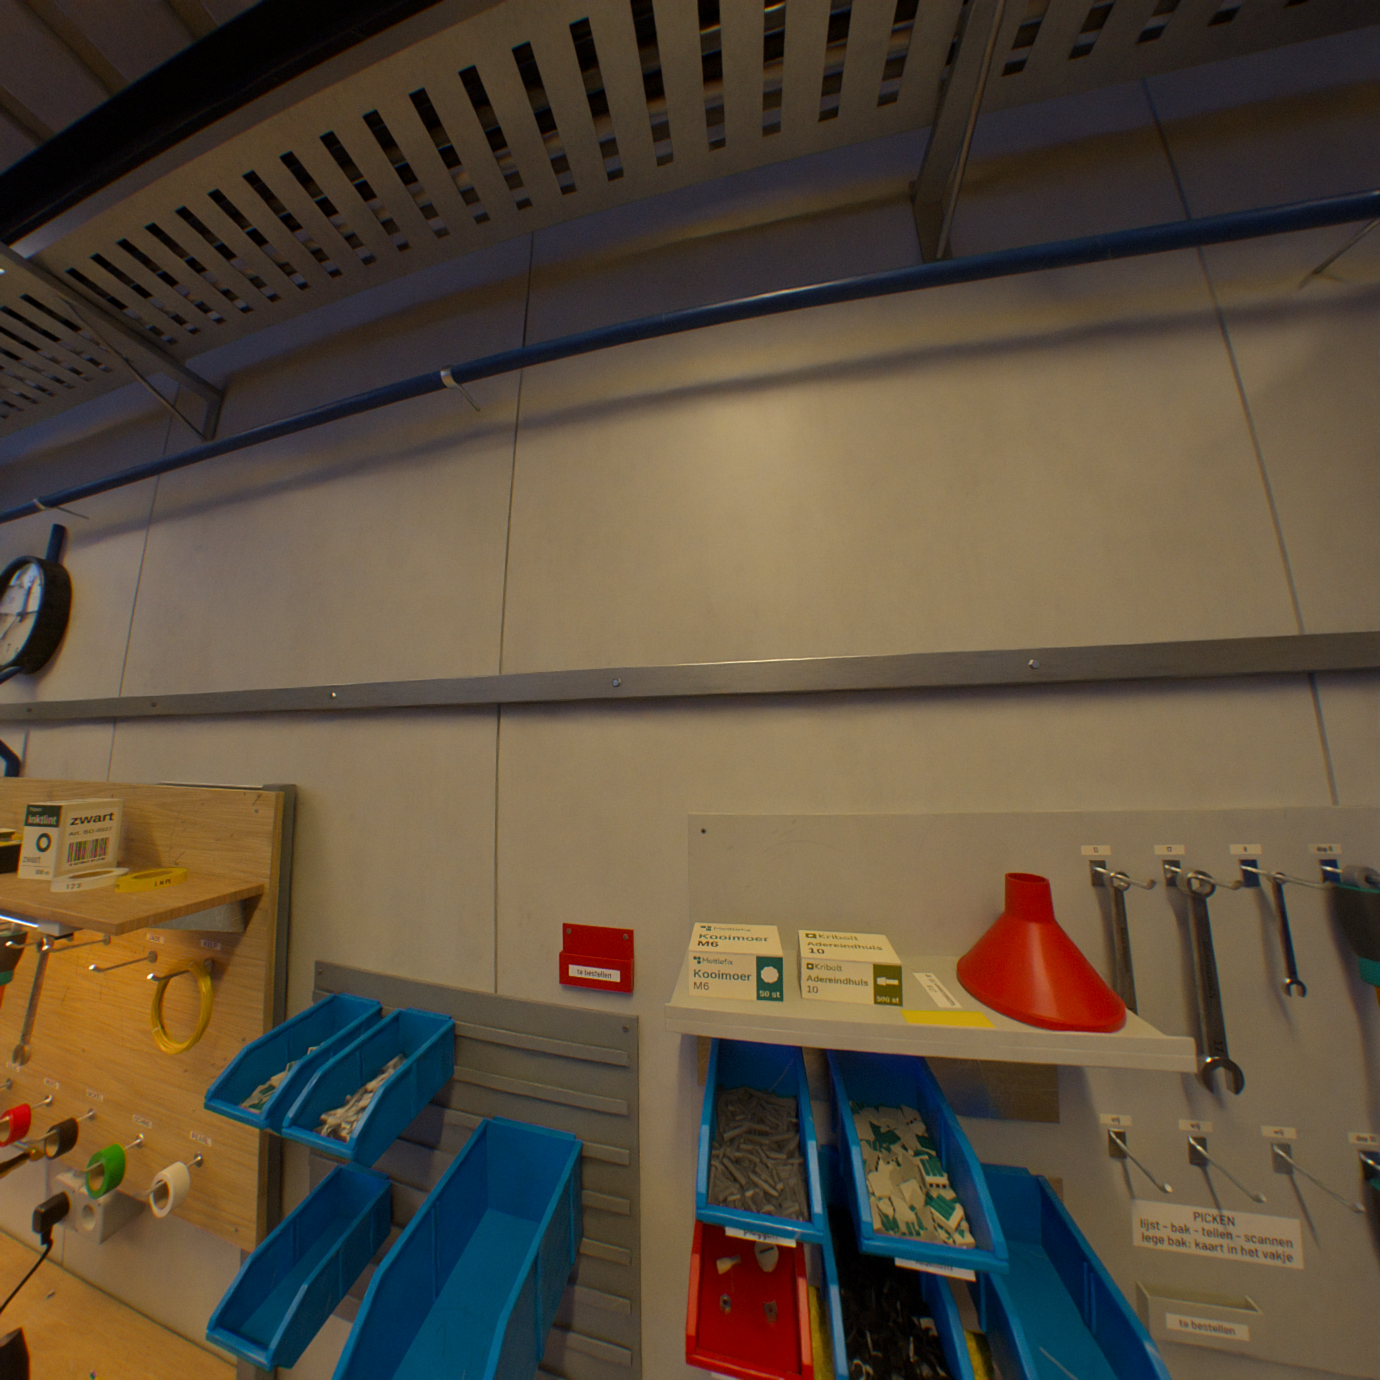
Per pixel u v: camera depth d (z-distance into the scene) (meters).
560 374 0.644
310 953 0.611
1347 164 0.436
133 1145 0.567
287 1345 0.379
